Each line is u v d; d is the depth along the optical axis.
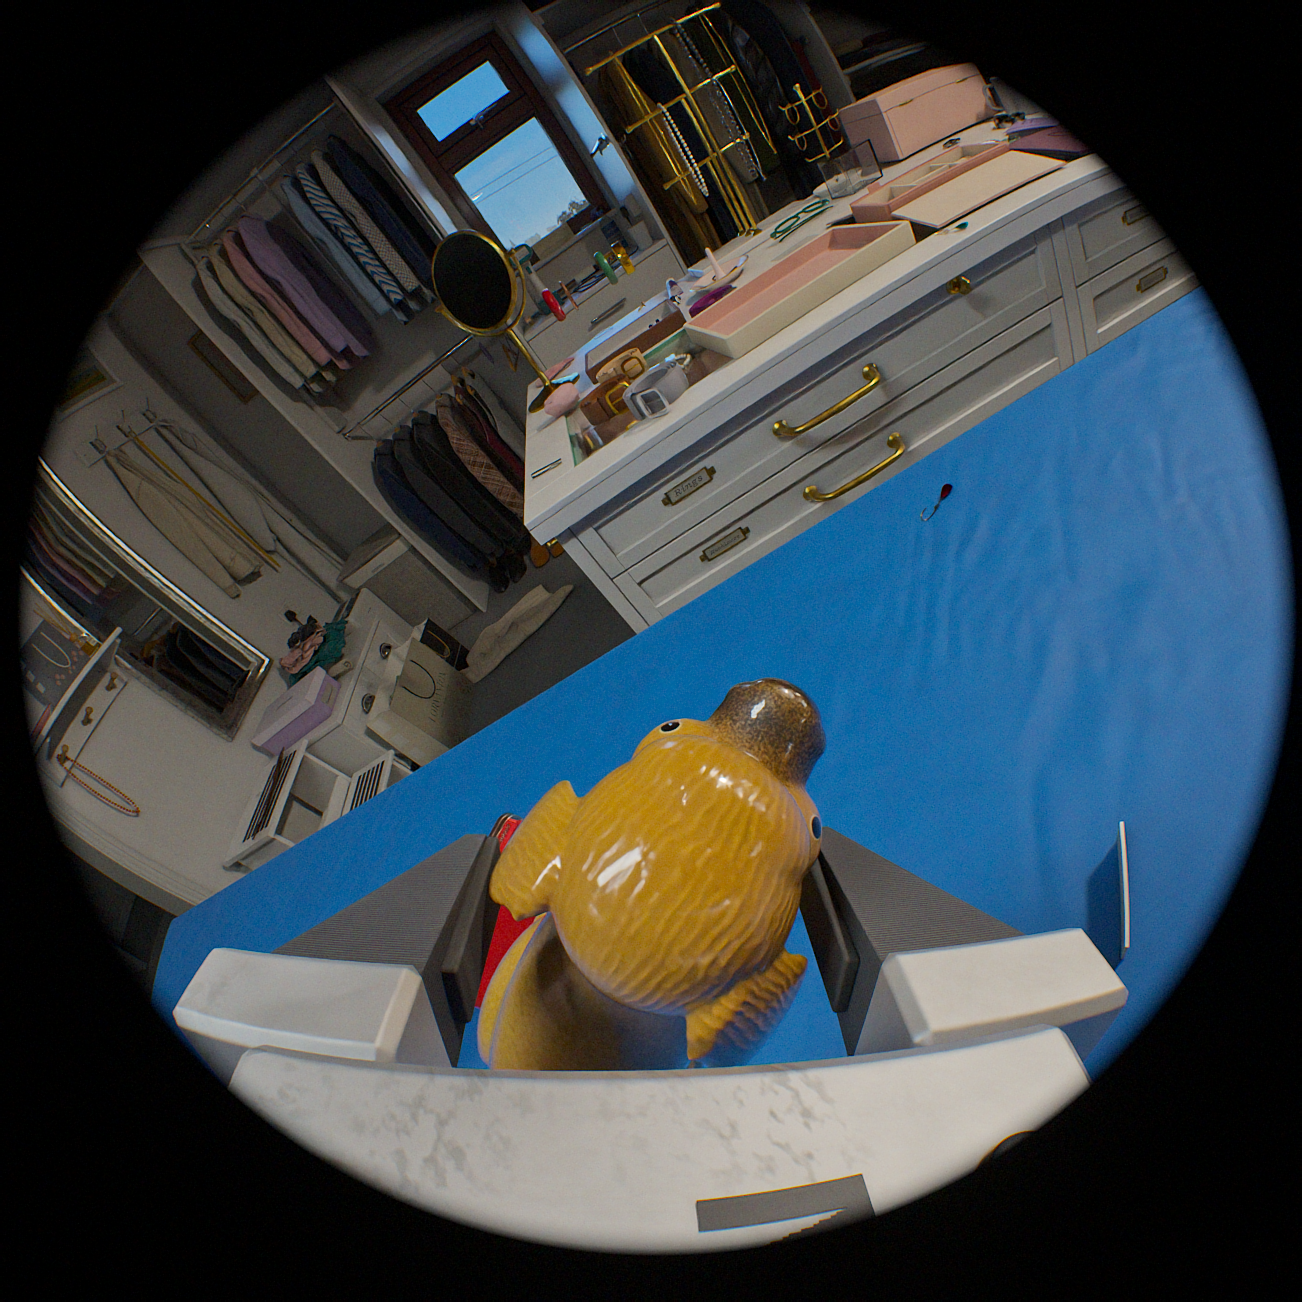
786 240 0.969
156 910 2.708
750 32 1.783
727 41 1.721
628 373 0.841
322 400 2.406
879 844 0.310
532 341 2.185
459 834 0.511
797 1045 0.261
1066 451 0.425
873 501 0.516
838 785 0.348
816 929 0.077
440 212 2.078
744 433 0.672
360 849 0.581
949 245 0.567
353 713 1.946
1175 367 0.412
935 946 0.061
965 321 0.638
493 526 2.639
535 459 0.826
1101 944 0.219
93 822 1.266
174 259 1.851
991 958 0.055
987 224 0.557
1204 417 0.365
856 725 0.370
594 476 0.646
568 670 2.085
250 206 2.094
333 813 1.790
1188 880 0.212
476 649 2.493
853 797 0.338
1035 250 0.597
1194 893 0.207
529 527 0.666
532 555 2.896
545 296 1.087
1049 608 0.347
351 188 1.891
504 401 2.841
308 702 1.850
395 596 2.756
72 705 1.357
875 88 1.945
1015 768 0.296
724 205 2.120
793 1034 0.265
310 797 1.943
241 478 2.405
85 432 1.811
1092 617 0.326
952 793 0.306
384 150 1.705
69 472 1.675
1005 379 0.691
